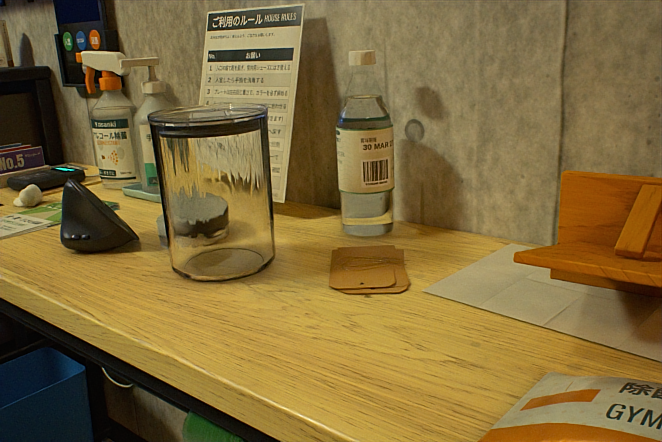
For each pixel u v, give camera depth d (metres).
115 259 0.719
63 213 0.742
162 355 0.501
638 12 0.580
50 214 0.913
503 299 0.559
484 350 0.476
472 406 0.407
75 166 1.271
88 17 1.124
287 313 0.557
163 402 1.347
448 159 0.748
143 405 1.410
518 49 0.660
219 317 0.556
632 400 0.325
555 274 0.594
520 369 0.448
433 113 0.745
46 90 1.294
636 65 0.592
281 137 0.823
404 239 0.737
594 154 0.637
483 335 0.499
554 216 0.681
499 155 0.704
